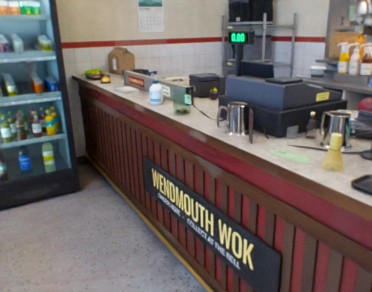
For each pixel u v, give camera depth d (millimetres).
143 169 2263
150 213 2273
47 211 2718
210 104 1957
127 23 3520
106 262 2111
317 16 3480
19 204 2836
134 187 2473
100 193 3000
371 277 915
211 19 4026
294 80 1343
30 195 2801
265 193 1227
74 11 3230
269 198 1211
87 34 3342
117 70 3287
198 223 1685
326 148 1223
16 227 2505
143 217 2284
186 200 1754
